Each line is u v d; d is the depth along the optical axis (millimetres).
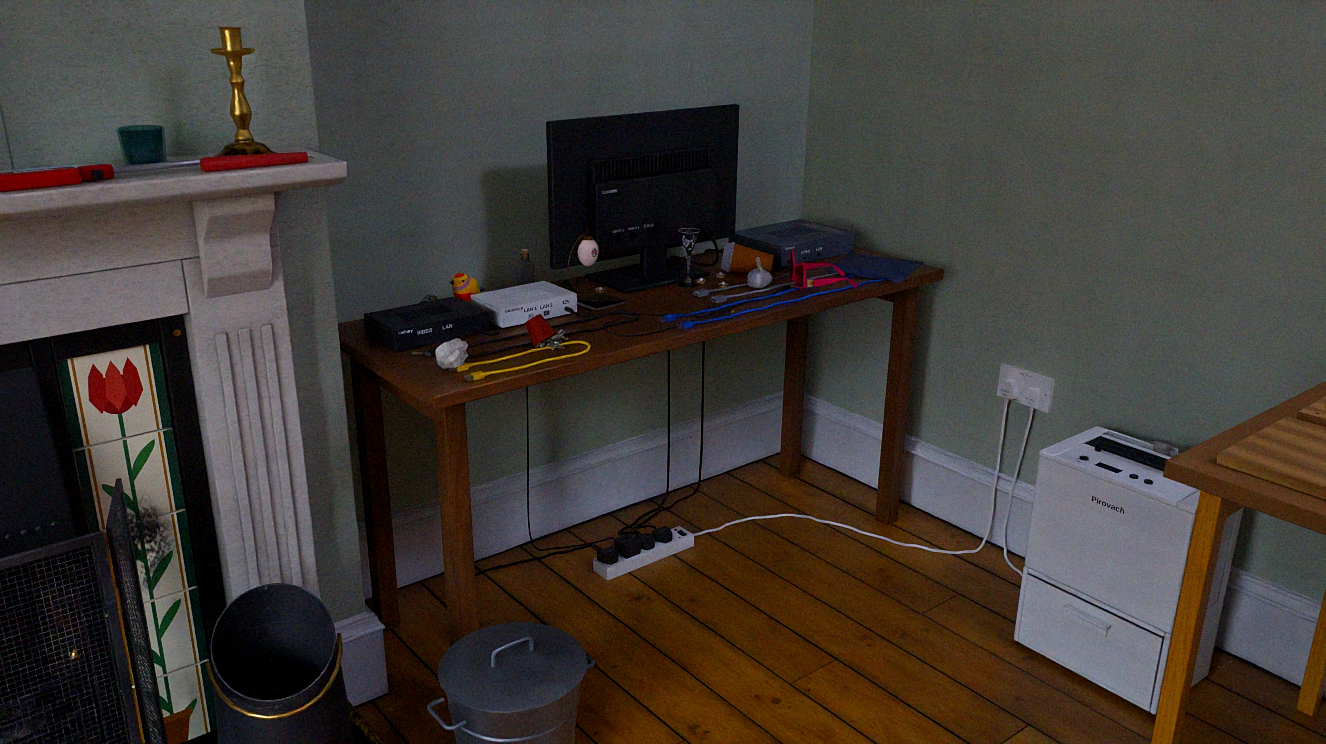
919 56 2764
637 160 2499
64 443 1731
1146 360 2456
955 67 2688
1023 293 2670
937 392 2945
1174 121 2297
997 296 2730
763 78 2961
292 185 1680
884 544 2877
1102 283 2501
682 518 3006
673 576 2718
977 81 2647
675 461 3128
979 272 2757
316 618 1875
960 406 2894
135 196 1536
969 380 2853
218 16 1726
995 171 2660
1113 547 2202
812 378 3315
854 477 3232
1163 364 2427
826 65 3011
